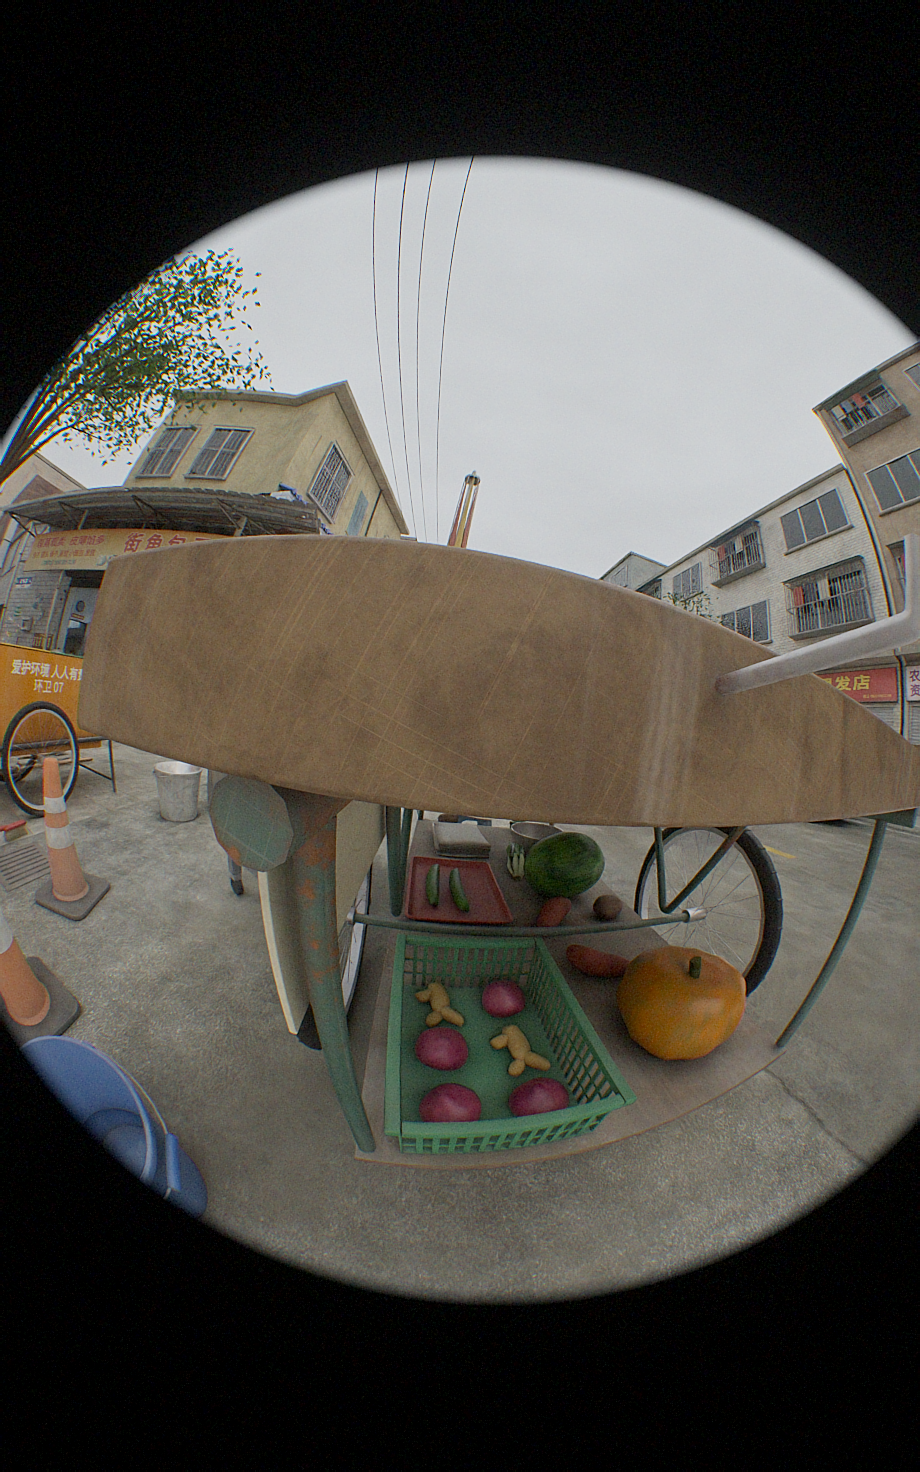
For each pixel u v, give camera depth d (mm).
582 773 75
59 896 262
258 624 61
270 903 115
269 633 62
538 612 72
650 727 77
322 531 5546
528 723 72
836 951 240
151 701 56
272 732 63
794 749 89
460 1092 229
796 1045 342
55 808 322
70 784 674
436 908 775
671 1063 293
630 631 76
